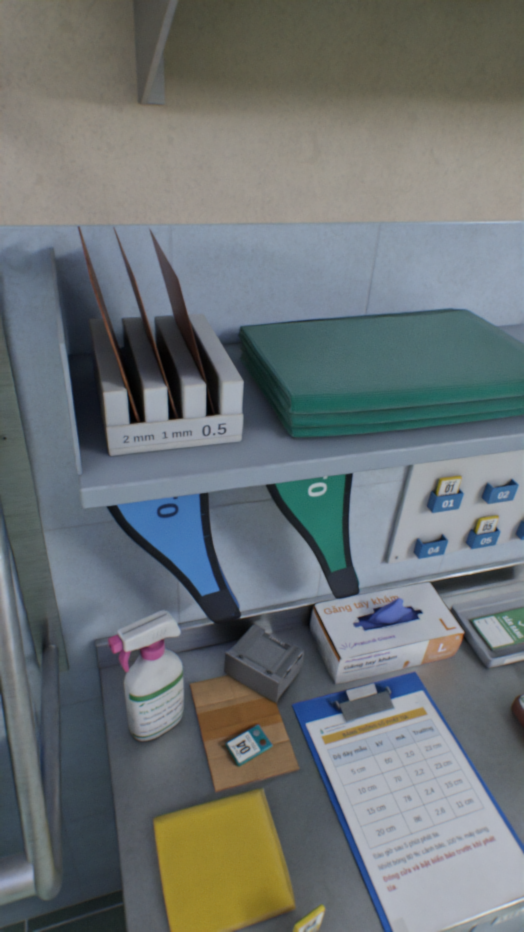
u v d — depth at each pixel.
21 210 0.601
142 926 0.726
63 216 0.616
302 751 0.914
